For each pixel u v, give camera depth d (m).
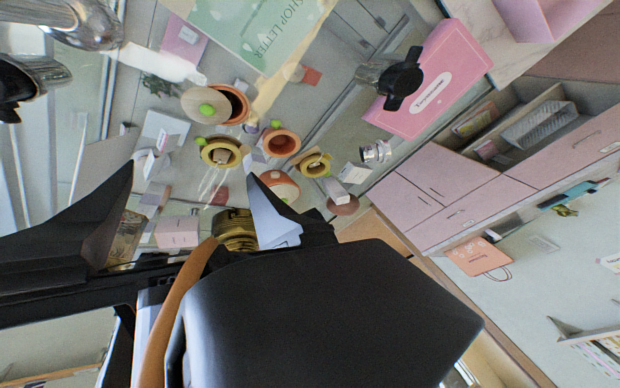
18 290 0.065
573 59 1.011
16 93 0.154
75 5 0.157
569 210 1.065
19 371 1.201
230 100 0.252
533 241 1.189
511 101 1.422
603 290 0.980
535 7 0.236
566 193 0.961
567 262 1.087
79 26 0.163
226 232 0.381
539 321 1.098
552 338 1.049
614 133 0.844
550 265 1.128
